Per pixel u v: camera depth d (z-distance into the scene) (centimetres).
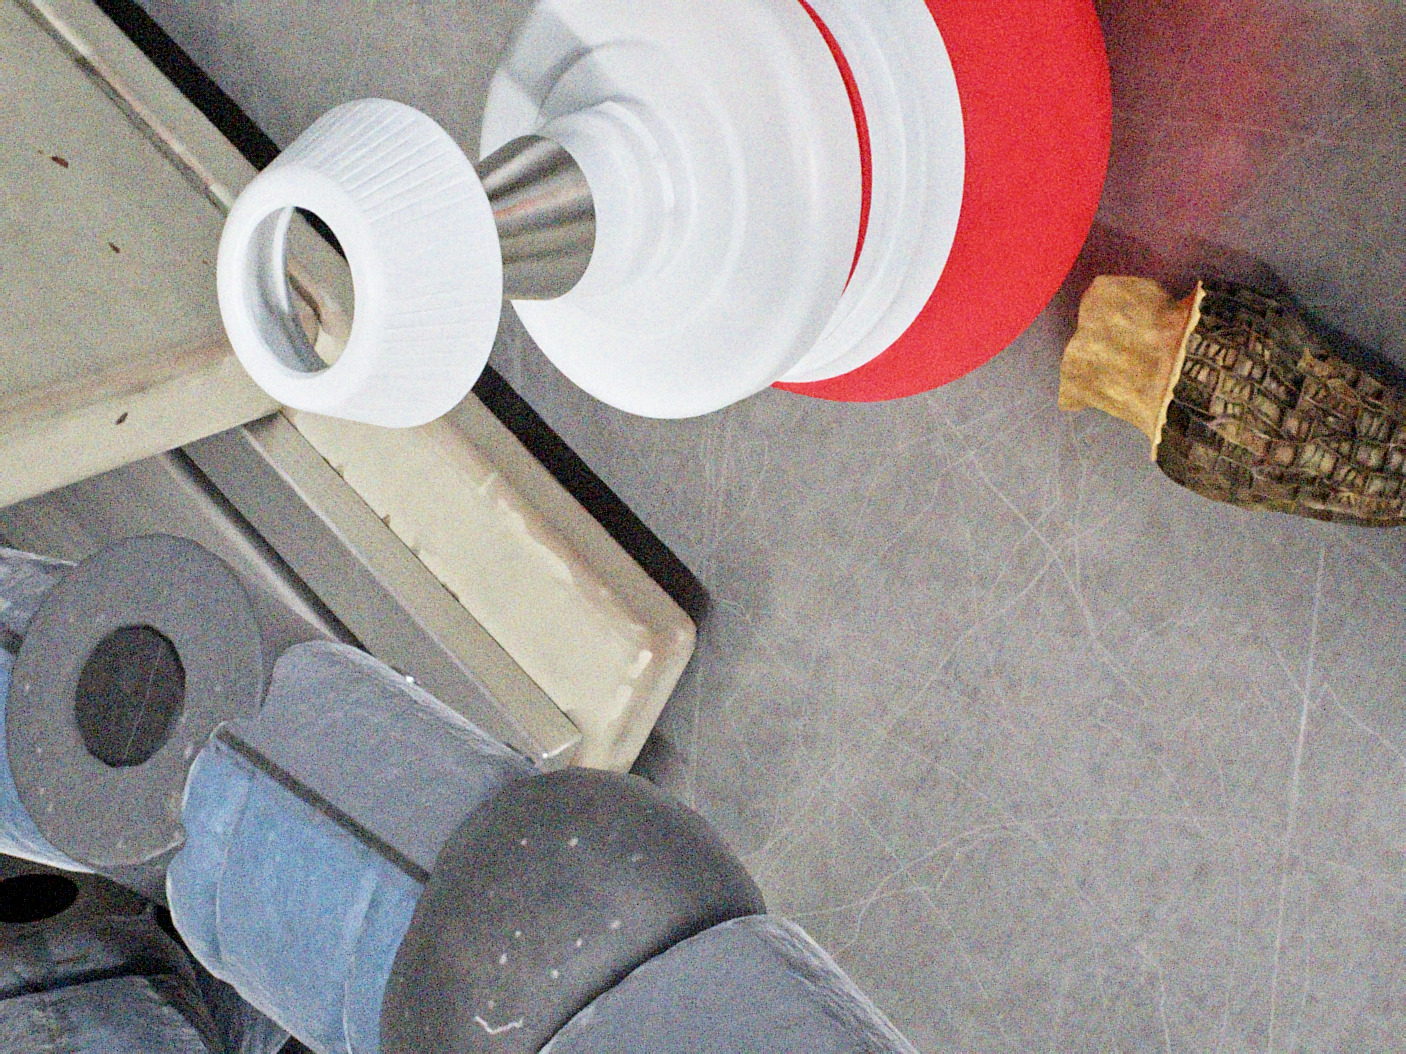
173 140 57.3
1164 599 51.8
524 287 40.3
